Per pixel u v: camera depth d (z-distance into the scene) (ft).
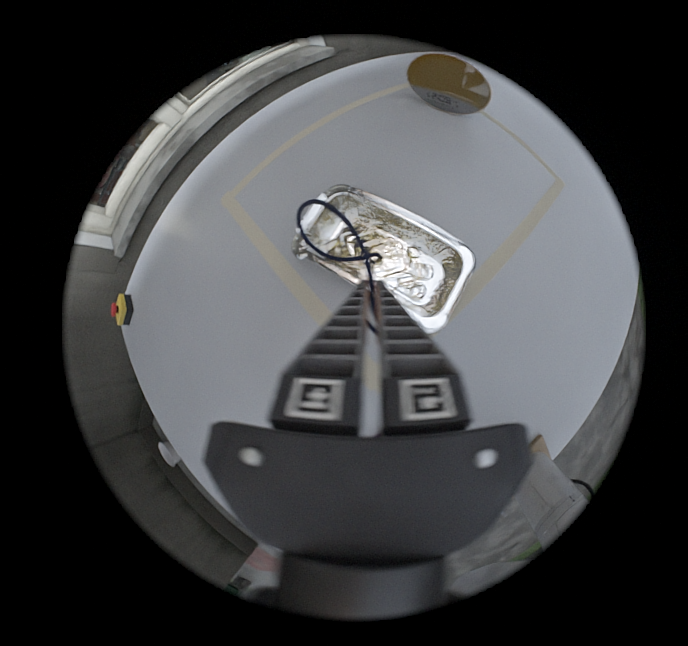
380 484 0.167
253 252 1.061
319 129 0.983
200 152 1.565
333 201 0.860
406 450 0.193
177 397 1.219
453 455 0.181
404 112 0.891
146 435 4.789
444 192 0.900
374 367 0.985
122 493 1.863
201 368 1.151
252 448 0.197
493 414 0.901
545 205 0.785
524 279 0.853
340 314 0.448
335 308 1.003
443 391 0.266
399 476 0.172
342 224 0.984
